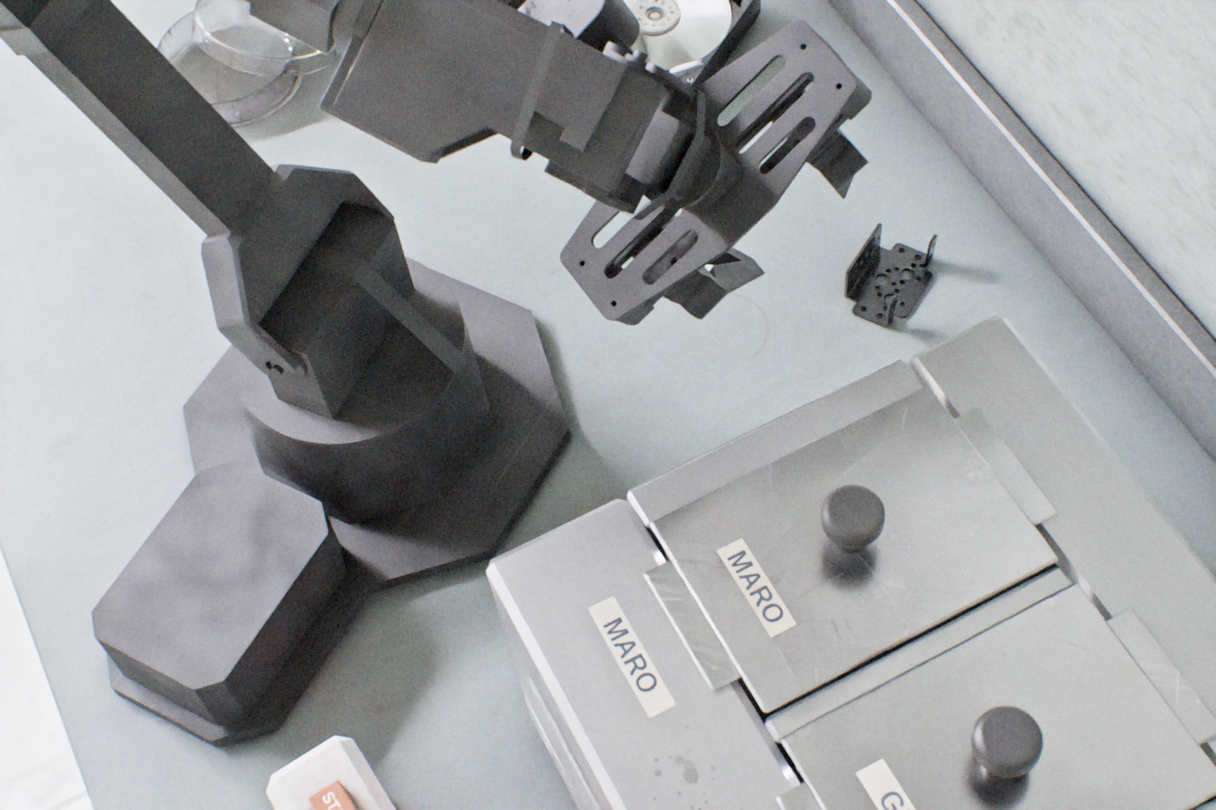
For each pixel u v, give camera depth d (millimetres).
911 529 724
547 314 1015
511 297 1023
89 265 1058
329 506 930
